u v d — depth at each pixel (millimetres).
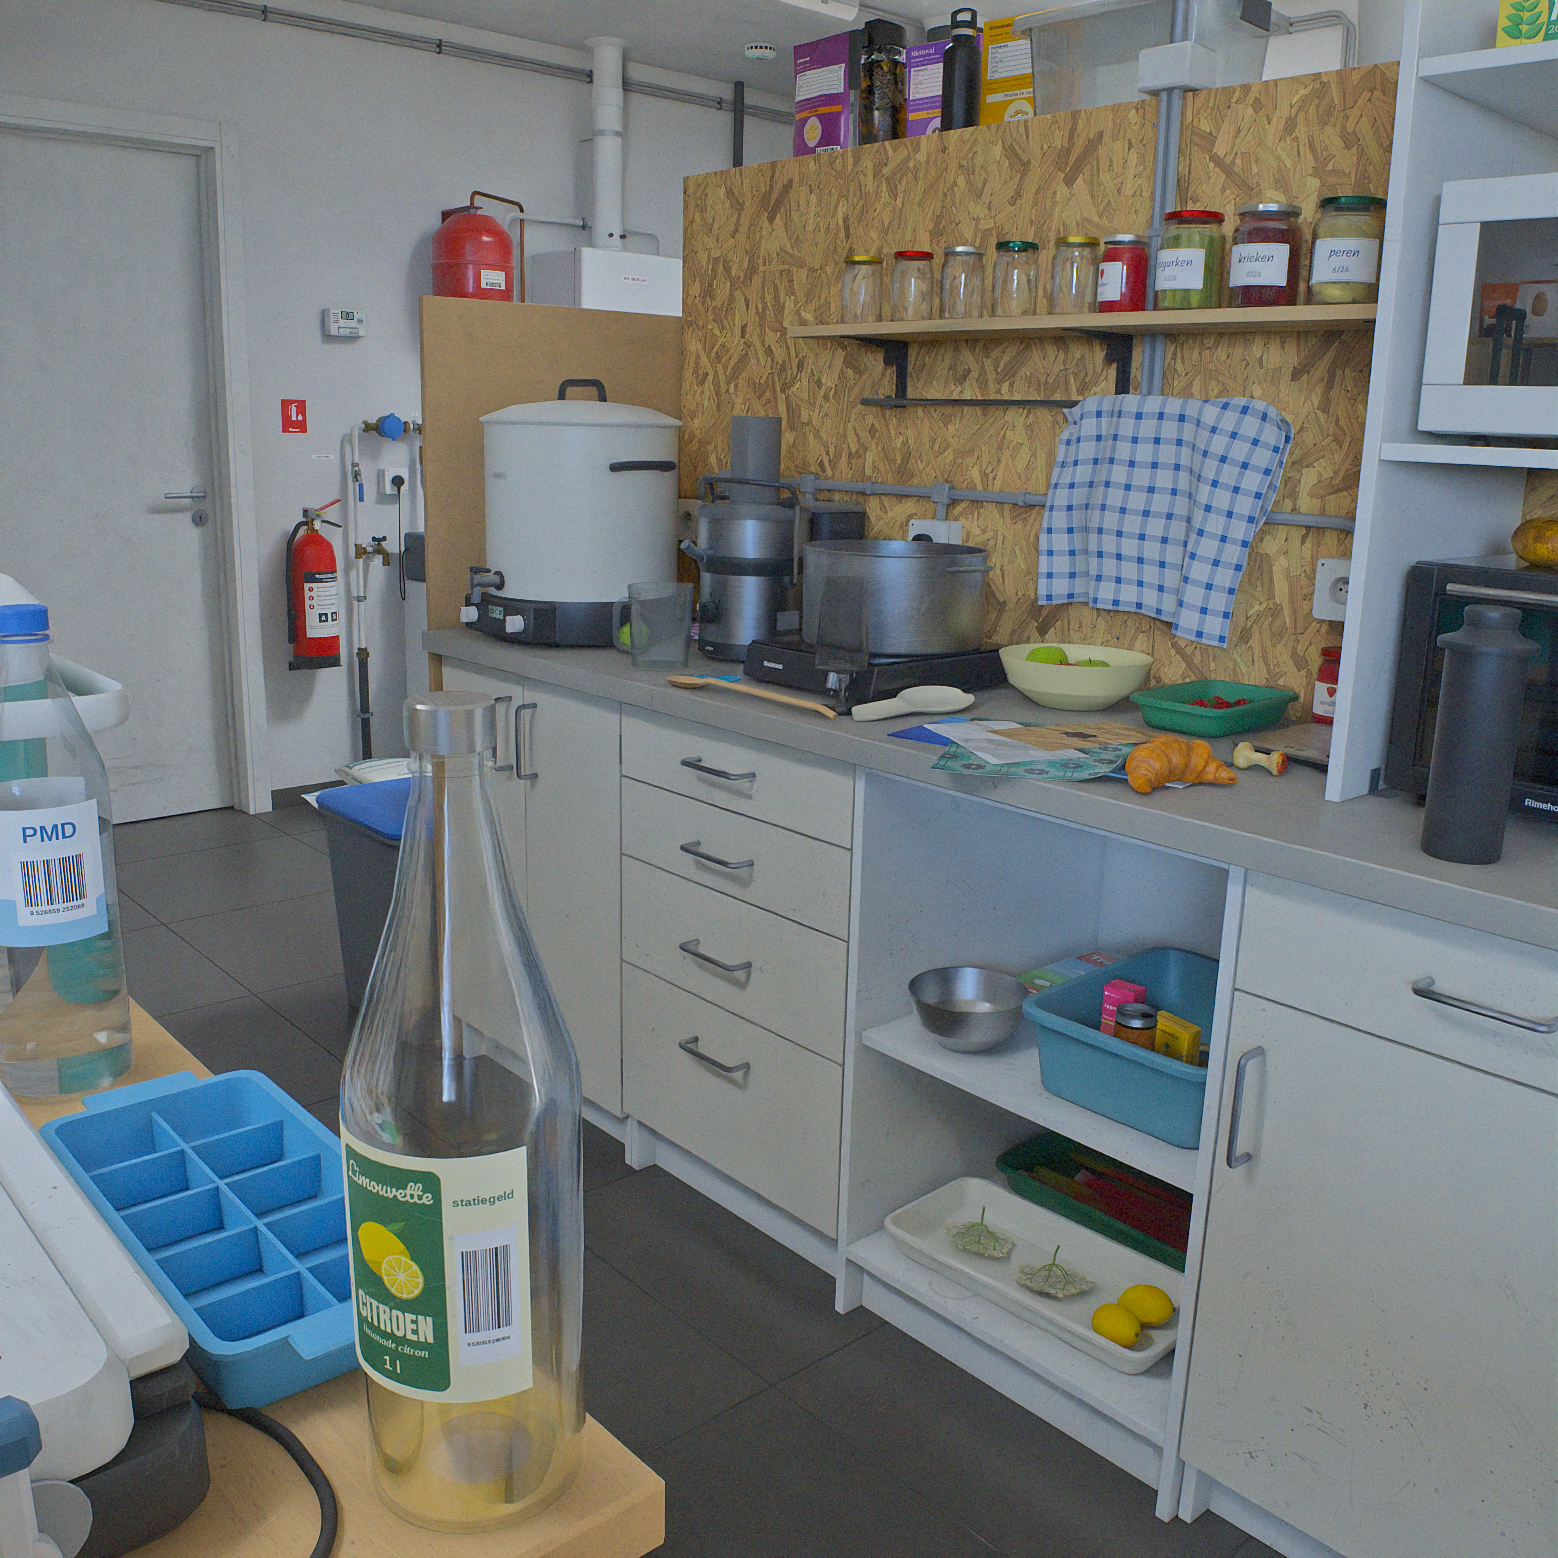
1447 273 1465
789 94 5660
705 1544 1697
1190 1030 1840
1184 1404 1708
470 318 2701
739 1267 2278
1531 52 1357
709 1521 1734
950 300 2477
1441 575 1535
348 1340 571
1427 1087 1419
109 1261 548
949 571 2145
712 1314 2153
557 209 5117
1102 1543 1711
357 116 4568
